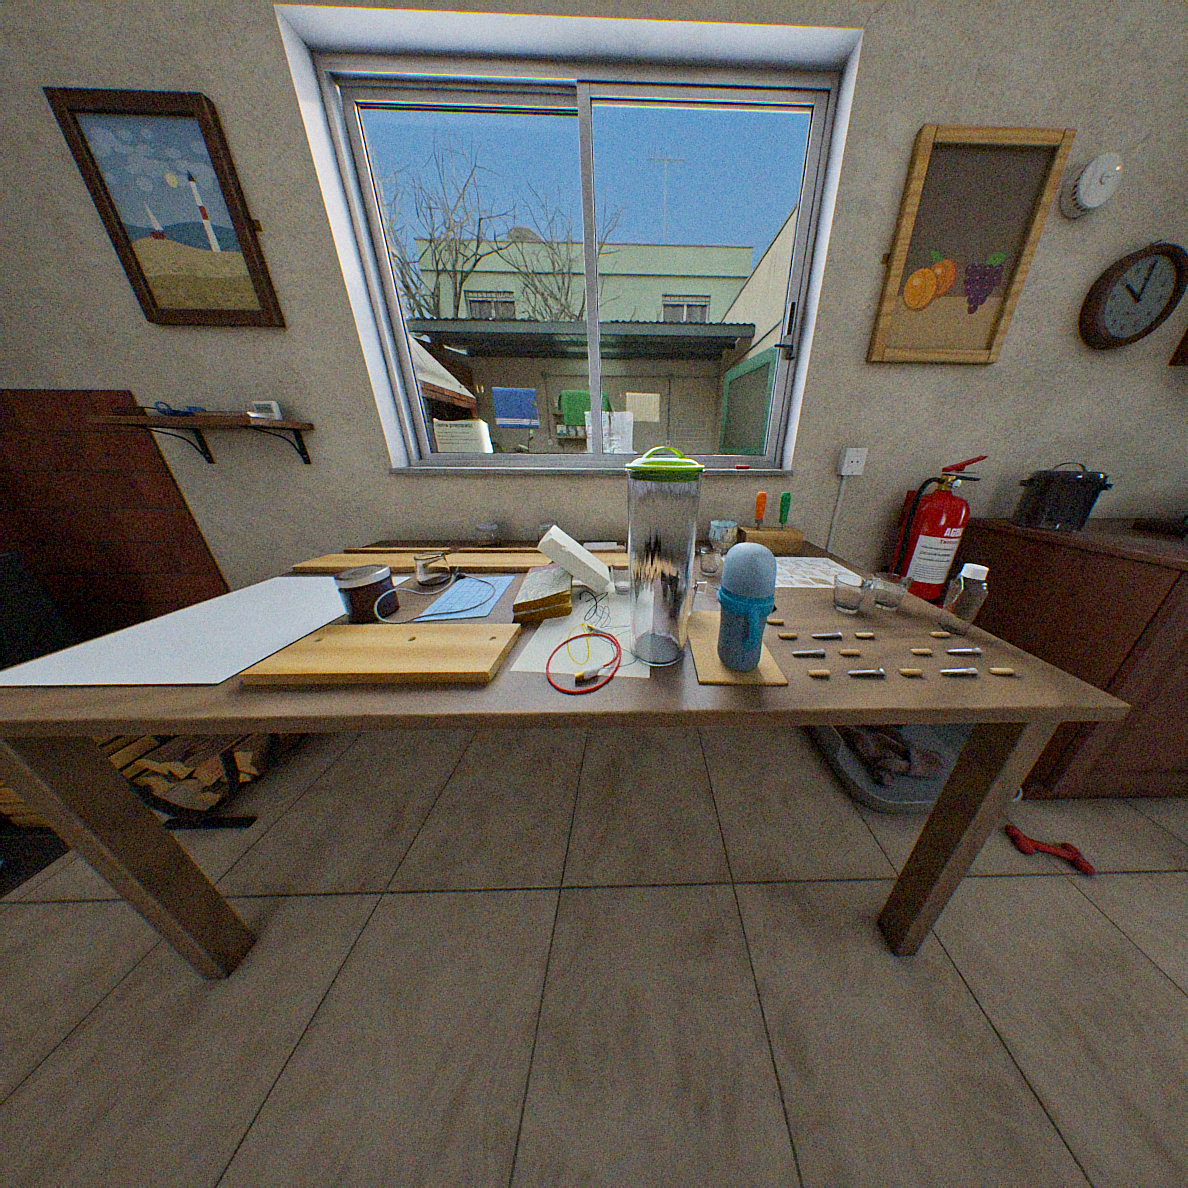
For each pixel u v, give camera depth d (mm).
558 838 775
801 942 613
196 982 562
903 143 706
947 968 583
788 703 349
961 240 760
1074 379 882
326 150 721
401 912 649
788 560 820
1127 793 869
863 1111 455
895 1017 532
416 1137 436
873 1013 535
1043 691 370
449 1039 509
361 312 814
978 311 812
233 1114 450
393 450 922
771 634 483
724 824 807
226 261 741
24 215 713
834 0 632
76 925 628
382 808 838
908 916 565
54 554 978
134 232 719
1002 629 916
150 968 577
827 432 915
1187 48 666
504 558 774
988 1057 497
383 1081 475
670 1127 444
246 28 626
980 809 449
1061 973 578
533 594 528
